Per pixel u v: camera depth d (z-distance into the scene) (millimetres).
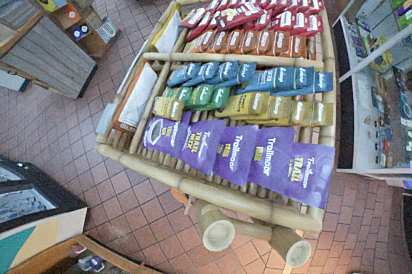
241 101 288
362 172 916
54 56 932
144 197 1169
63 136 1301
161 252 1057
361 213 1098
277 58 295
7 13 623
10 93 1472
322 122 229
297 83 258
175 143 312
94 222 1102
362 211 1102
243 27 355
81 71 1278
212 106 296
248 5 333
